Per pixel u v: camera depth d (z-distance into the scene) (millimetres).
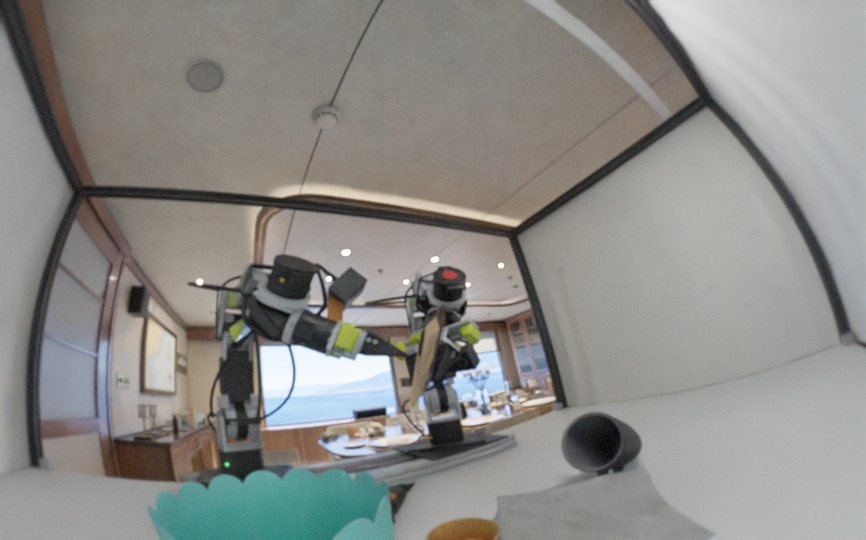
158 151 897
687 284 684
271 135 1010
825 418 137
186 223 1388
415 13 650
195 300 2455
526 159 1391
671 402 585
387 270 2502
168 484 394
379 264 2361
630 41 723
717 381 570
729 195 567
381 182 1424
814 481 78
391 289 2980
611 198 905
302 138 1064
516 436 726
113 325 1254
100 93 543
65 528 106
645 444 390
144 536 171
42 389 499
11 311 273
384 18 654
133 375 1467
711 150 595
